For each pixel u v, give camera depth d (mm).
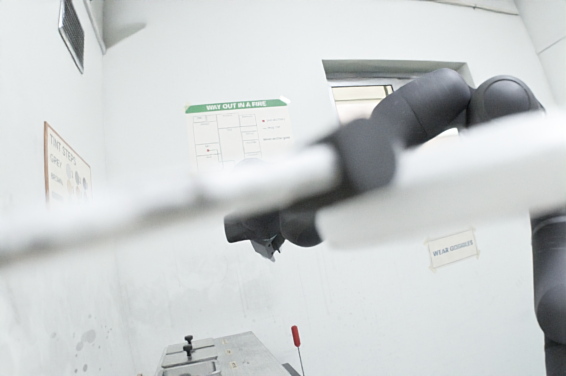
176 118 1358
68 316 642
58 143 725
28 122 577
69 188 773
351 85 1732
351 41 1639
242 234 743
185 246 1266
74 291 709
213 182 67
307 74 1538
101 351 804
